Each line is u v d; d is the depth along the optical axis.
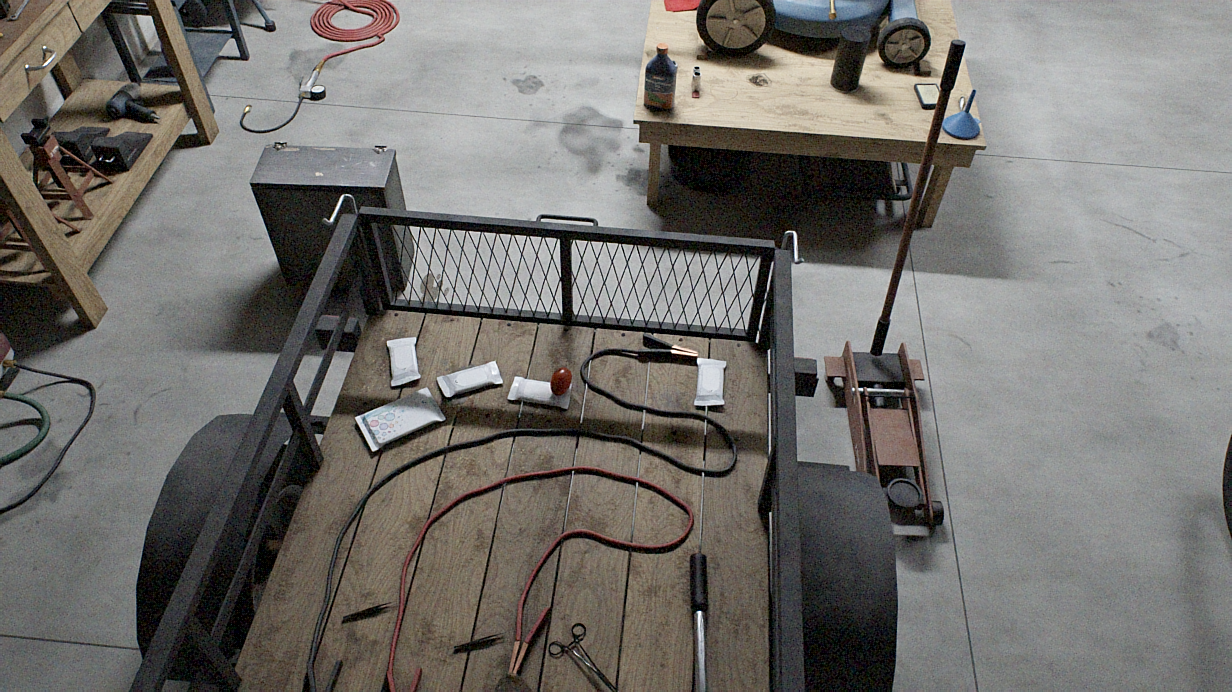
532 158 3.651
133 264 3.228
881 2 3.365
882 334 2.797
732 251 2.215
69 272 2.876
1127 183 3.616
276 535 2.328
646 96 3.143
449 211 3.439
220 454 2.042
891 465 2.594
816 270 3.274
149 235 3.324
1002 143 3.768
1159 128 3.850
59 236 2.816
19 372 2.912
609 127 3.790
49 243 2.774
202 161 3.598
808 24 3.322
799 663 1.539
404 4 4.376
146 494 2.636
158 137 3.368
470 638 1.898
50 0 2.638
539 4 4.401
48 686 2.284
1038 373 2.987
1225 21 4.404
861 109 3.191
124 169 3.238
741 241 2.205
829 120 3.147
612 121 3.817
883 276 3.260
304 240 3.007
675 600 1.960
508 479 2.136
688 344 2.427
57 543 2.533
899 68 3.358
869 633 1.845
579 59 4.107
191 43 3.896
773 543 1.881
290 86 3.931
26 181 2.655
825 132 3.103
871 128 3.122
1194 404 2.917
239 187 3.503
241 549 1.917
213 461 2.025
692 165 3.631
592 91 3.952
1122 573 2.535
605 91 3.953
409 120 3.794
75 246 2.995
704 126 3.122
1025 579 2.517
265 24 4.175
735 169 3.624
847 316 3.133
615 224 3.410
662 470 2.171
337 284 3.159
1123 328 3.121
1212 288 3.251
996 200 3.537
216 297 3.134
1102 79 4.076
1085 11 4.445
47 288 3.146
